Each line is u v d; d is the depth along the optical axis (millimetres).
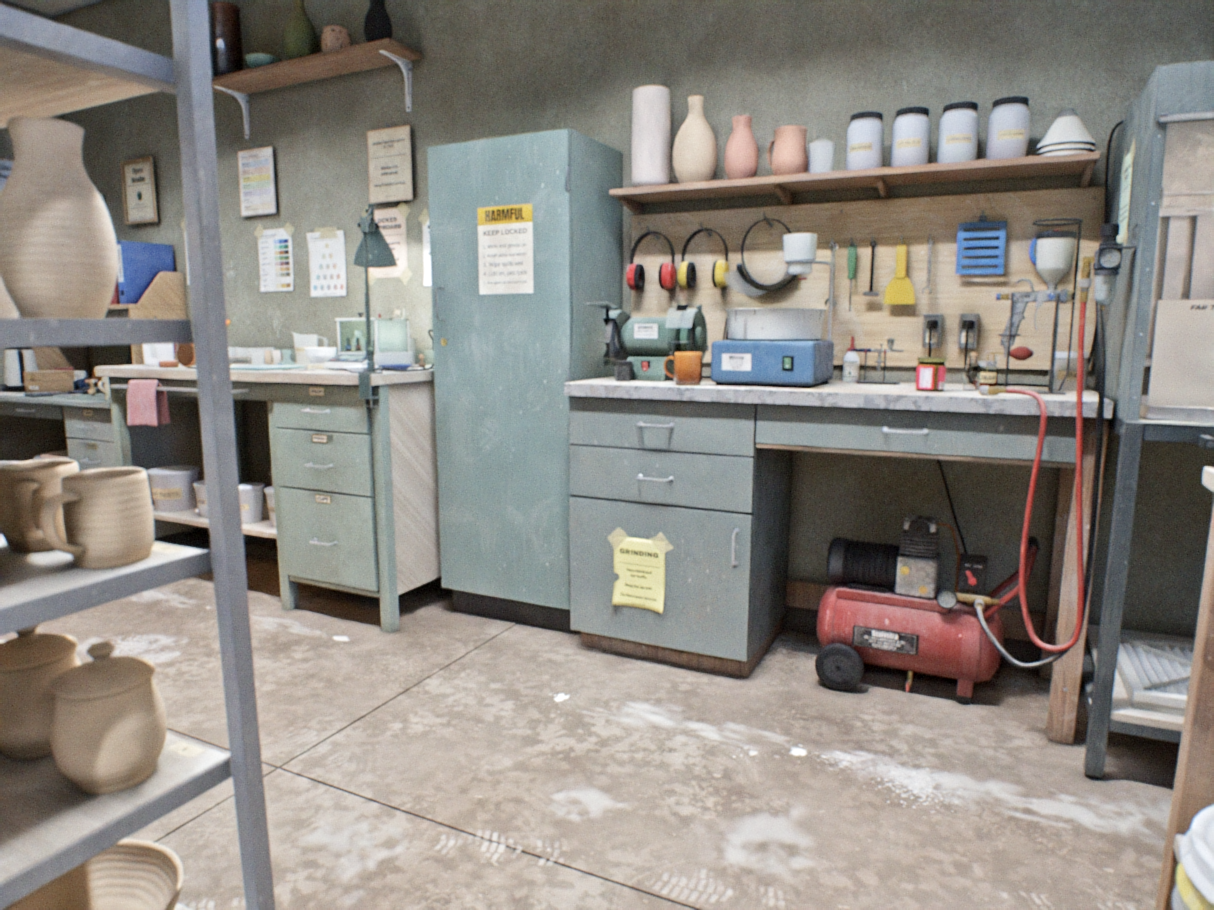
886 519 2561
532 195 2509
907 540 2245
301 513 2826
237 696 882
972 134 2150
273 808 1722
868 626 2259
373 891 1466
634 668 2456
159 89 797
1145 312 1641
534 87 2887
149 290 3715
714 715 2153
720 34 2565
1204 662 806
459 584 2872
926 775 1851
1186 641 2183
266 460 3800
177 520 3195
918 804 1737
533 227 2524
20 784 855
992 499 2411
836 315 2521
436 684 2342
